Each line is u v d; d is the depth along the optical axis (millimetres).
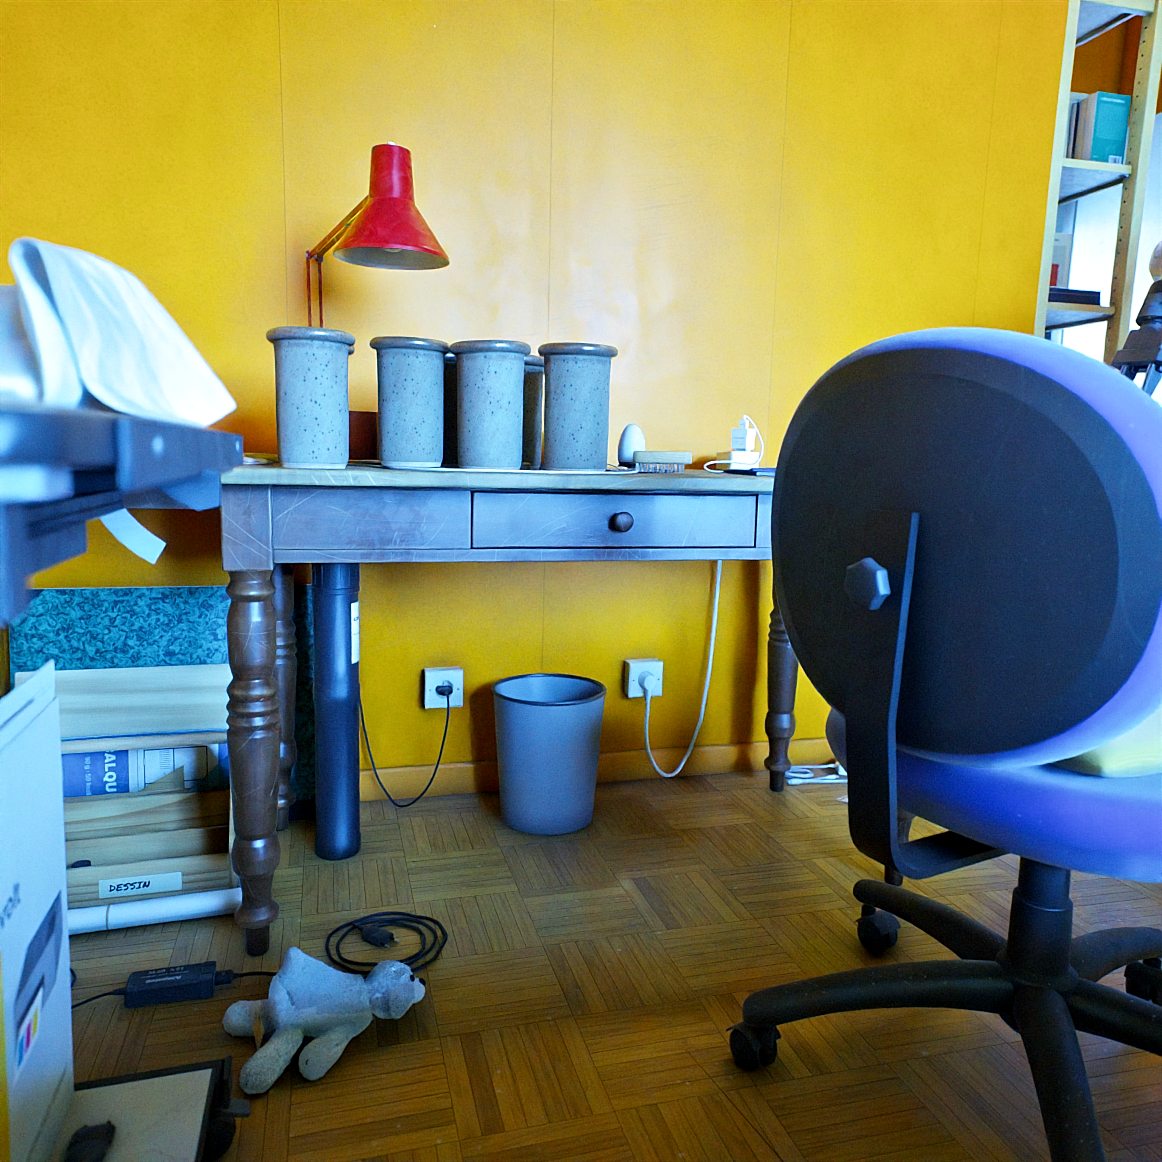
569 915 1503
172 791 1722
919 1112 1079
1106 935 1215
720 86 1969
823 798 2046
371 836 1790
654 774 2140
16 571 306
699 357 2039
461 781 2014
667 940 1434
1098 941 1192
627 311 1980
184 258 1735
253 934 1358
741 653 2168
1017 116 2171
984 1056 1183
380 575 1913
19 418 279
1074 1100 915
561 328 1946
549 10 1853
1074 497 763
